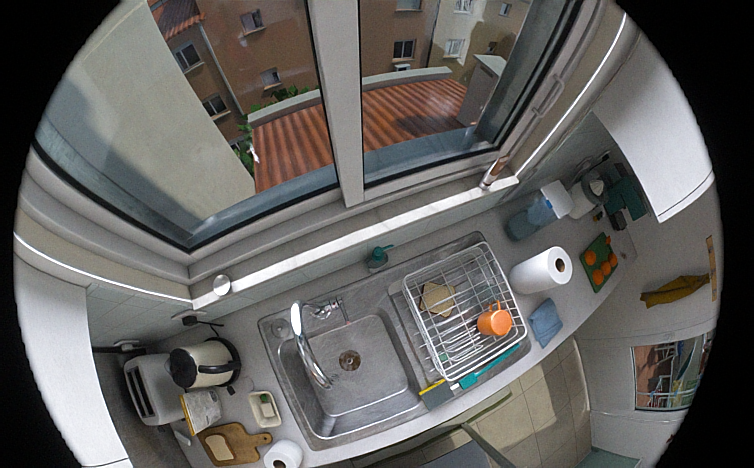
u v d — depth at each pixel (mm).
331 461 610
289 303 762
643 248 752
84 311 201
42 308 88
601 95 272
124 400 444
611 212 831
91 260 222
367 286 776
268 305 760
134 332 504
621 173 699
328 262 677
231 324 739
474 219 846
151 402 471
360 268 795
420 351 724
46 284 110
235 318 745
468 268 798
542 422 1341
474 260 784
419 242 820
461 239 819
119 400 419
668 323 555
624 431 768
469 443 1155
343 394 831
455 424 1386
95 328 340
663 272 608
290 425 646
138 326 479
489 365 678
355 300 764
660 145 180
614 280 771
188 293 522
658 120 152
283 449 558
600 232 841
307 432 639
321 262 652
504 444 1314
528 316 743
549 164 626
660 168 206
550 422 1332
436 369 704
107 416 153
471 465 1100
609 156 818
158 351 694
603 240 817
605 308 1150
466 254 786
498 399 1425
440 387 654
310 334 795
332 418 788
